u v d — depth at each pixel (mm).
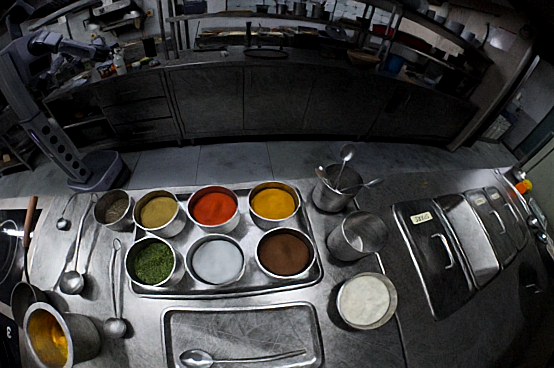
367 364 190
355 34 2465
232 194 331
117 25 1493
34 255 214
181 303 245
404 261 320
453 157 2070
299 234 296
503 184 542
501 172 606
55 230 269
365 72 1189
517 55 732
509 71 931
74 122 1093
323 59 1270
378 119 1641
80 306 191
